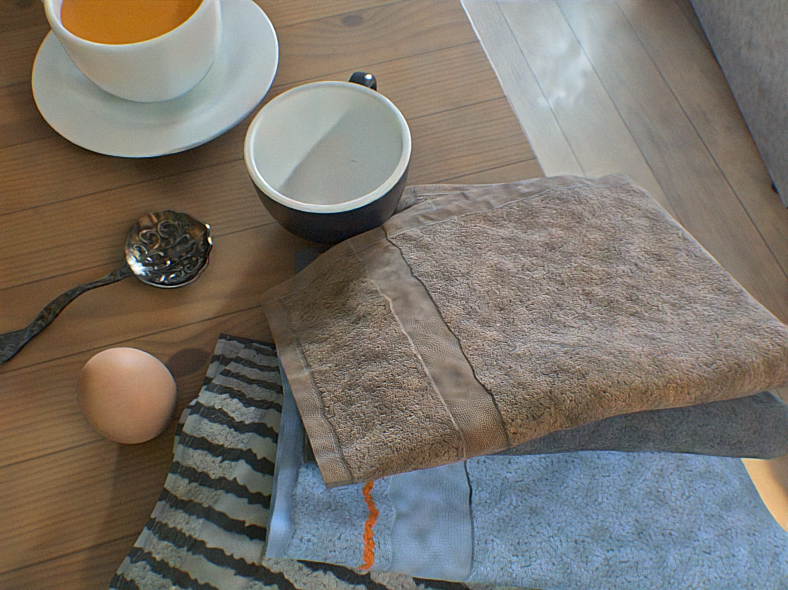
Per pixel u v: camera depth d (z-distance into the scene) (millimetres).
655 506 329
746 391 338
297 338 365
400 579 329
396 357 331
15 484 372
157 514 346
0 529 362
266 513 325
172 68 433
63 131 453
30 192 455
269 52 482
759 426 347
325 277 392
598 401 313
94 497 369
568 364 322
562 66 1815
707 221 1604
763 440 349
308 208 376
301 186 443
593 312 357
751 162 1676
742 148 1694
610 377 318
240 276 427
